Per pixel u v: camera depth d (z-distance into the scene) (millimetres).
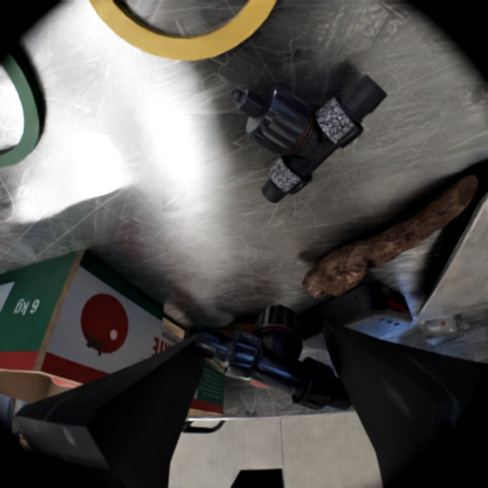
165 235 190
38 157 135
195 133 128
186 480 2047
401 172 146
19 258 212
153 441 78
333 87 110
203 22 91
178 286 250
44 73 101
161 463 80
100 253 207
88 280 198
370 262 187
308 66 104
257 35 95
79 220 176
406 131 126
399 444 62
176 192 158
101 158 138
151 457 76
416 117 119
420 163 141
